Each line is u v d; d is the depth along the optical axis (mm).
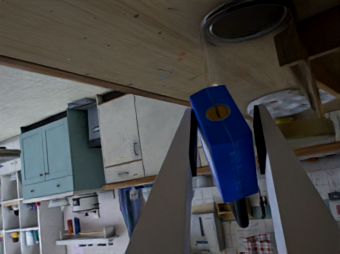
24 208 4254
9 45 262
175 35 287
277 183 124
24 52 277
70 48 282
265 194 2752
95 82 371
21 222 4181
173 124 2625
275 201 121
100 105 3123
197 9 250
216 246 2854
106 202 3819
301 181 123
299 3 264
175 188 129
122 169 2910
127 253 111
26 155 3830
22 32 246
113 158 2982
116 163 2956
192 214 3013
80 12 231
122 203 3608
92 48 288
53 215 4116
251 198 2819
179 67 365
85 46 282
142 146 2795
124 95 2951
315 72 369
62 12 228
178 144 148
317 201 116
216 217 2918
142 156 2788
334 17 277
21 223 4178
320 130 215
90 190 3472
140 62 335
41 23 237
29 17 228
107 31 263
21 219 4189
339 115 1943
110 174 2991
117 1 224
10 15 222
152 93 445
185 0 235
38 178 3656
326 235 106
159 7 239
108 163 3014
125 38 279
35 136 3750
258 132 147
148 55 320
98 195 3863
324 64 411
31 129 3930
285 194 120
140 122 2824
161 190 130
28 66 304
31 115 3563
